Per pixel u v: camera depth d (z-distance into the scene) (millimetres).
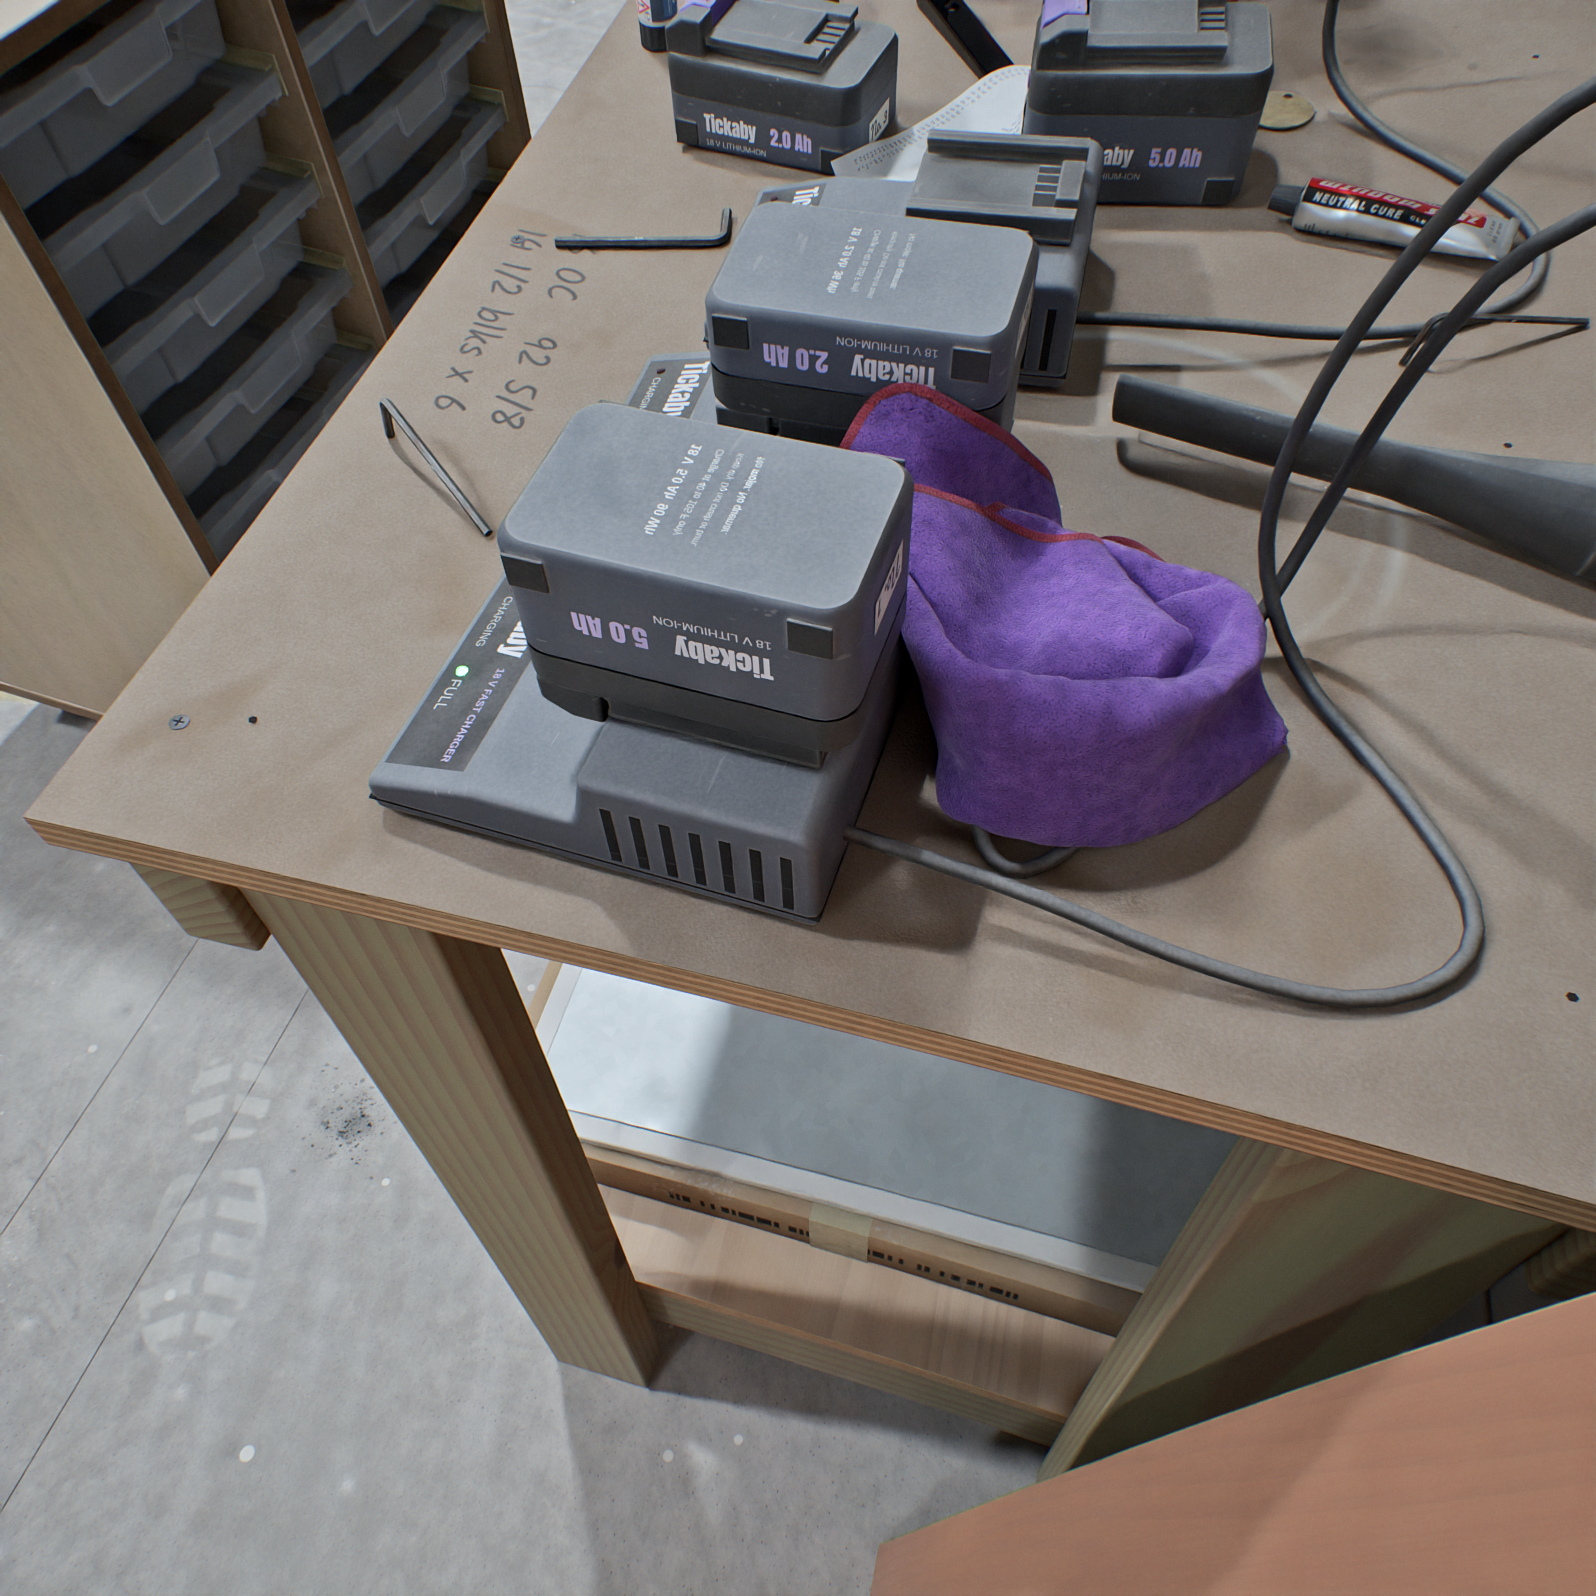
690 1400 1196
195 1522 1165
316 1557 1144
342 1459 1185
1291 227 712
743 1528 1138
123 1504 1177
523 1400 1203
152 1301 1273
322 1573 1138
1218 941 460
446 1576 1130
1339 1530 458
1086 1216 1016
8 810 1626
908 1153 1049
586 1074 1101
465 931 488
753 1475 1160
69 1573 1152
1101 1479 676
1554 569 557
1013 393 583
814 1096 1080
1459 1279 521
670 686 421
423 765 488
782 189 715
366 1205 1314
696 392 608
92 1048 1431
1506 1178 410
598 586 394
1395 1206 489
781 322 490
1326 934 460
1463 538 570
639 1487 1159
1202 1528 554
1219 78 678
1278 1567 490
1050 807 461
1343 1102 424
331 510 614
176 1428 1208
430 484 622
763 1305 1057
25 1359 1251
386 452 637
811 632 376
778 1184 1040
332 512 613
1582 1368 369
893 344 483
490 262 729
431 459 607
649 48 857
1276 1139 433
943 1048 452
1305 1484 486
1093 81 686
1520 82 777
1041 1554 731
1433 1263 517
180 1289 1278
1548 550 538
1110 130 702
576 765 479
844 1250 1065
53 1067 1420
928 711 490
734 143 774
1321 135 761
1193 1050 436
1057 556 512
